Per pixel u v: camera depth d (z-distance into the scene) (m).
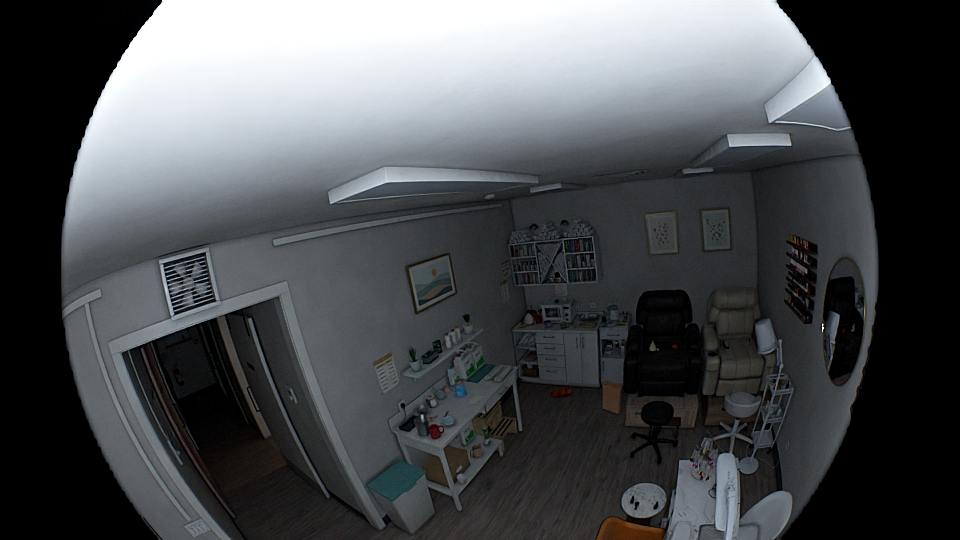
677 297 3.075
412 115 0.472
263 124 0.334
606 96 0.477
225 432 3.775
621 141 0.930
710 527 0.924
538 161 1.227
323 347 2.061
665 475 2.174
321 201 1.173
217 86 0.201
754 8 0.112
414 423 2.554
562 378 4.217
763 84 0.305
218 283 1.459
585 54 0.312
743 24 0.158
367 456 2.251
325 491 2.587
